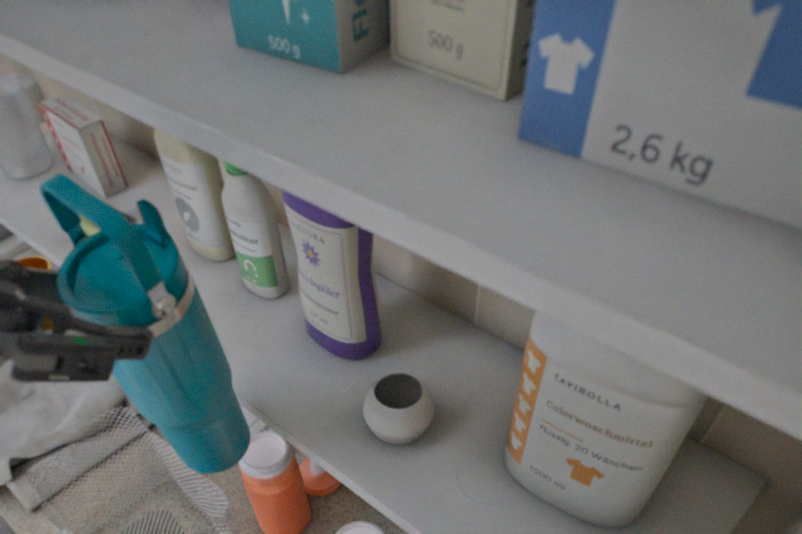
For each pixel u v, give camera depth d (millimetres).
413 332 689
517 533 531
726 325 244
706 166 282
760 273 259
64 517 844
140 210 418
